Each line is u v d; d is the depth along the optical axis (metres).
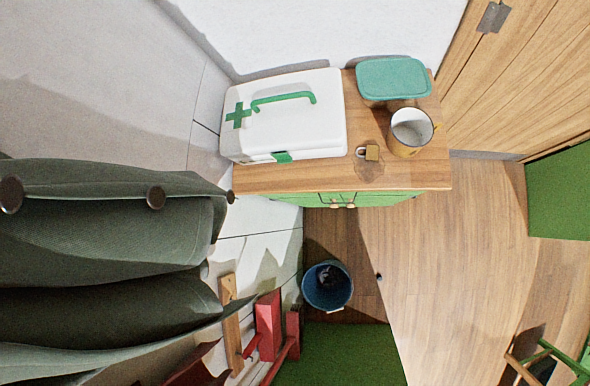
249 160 0.435
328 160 0.439
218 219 0.301
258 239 0.663
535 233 0.889
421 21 0.271
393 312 1.137
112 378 0.133
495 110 0.522
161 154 0.288
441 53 0.347
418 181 0.399
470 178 1.089
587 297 0.664
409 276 1.135
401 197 0.641
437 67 0.398
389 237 1.176
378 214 1.197
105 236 0.085
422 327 1.090
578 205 0.501
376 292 1.168
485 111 0.547
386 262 1.169
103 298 0.082
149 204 0.115
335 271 1.210
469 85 0.436
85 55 0.107
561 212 0.648
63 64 0.078
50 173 0.053
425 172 0.396
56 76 0.075
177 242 0.137
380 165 0.416
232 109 0.389
